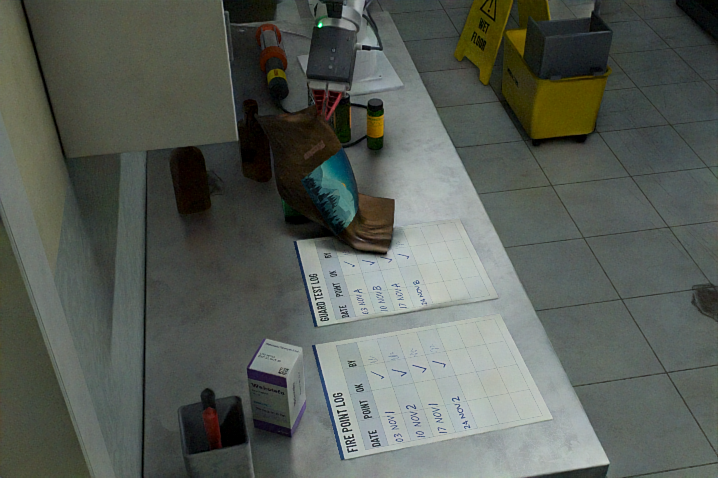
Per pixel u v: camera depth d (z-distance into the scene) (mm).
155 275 1400
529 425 1161
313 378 1227
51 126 805
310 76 1402
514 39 3342
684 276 2676
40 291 662
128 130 836
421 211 1530
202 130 851
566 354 2423
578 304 2581
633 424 2233
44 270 684
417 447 1134
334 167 1412
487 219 1511
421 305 1341
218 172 1626
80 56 780
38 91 767
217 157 1665
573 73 3048
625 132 3321
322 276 1394
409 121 1765
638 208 2947
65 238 806
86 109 814
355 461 1117
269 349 1108
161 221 1510
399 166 1639
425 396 1199
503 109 3458
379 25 2111
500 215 2919
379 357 1256
